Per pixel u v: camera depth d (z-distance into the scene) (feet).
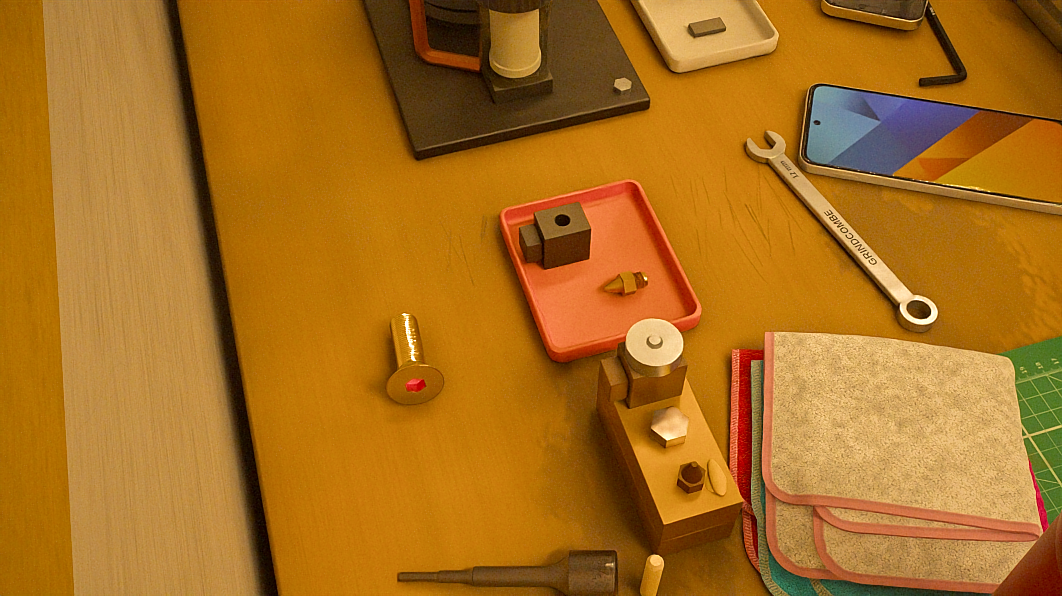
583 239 1.989
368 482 1.780
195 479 1.396
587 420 1.849
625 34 2.455
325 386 1.893
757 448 1.769
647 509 1.669
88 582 0.825
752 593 1.663
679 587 1.670
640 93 2.290
